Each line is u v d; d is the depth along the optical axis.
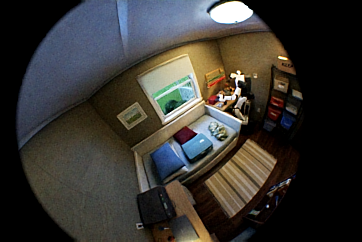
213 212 0.802
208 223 0.684
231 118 1.233
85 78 0.489
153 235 0.474
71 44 0.121
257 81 1.006
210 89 1.821
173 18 0.284
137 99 1.421
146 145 1.837
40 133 0.242
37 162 0.148
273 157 0.713
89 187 0.454
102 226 0.263
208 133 1.528
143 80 1.283
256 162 0.939
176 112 1.841
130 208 0.648
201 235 0.337
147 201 0.760
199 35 0.855
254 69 0.922
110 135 1.319
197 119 1.996
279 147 0.693
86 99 1.073
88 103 1.106
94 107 1.210
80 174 0.456
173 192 0.870
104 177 0.688
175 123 1.815
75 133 0.633
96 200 0.419
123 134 1.623
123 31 0.255
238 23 0.312
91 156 0.700
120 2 0.076
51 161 0.263
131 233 0.368
